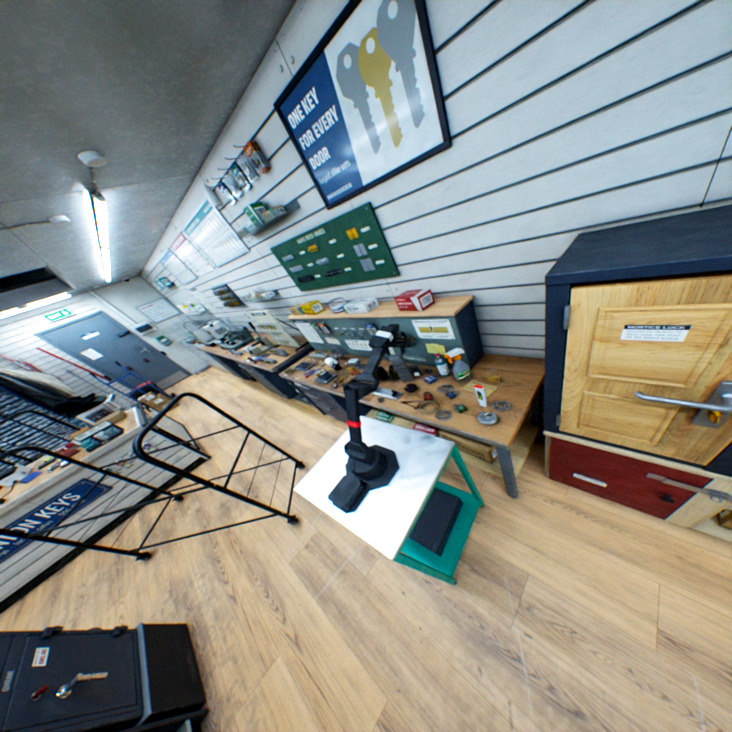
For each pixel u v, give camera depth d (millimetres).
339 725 915
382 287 1364
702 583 922
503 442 855
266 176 1201
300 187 1144
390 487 833
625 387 654
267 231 1529
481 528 1292
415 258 1106
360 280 1392
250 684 1080
